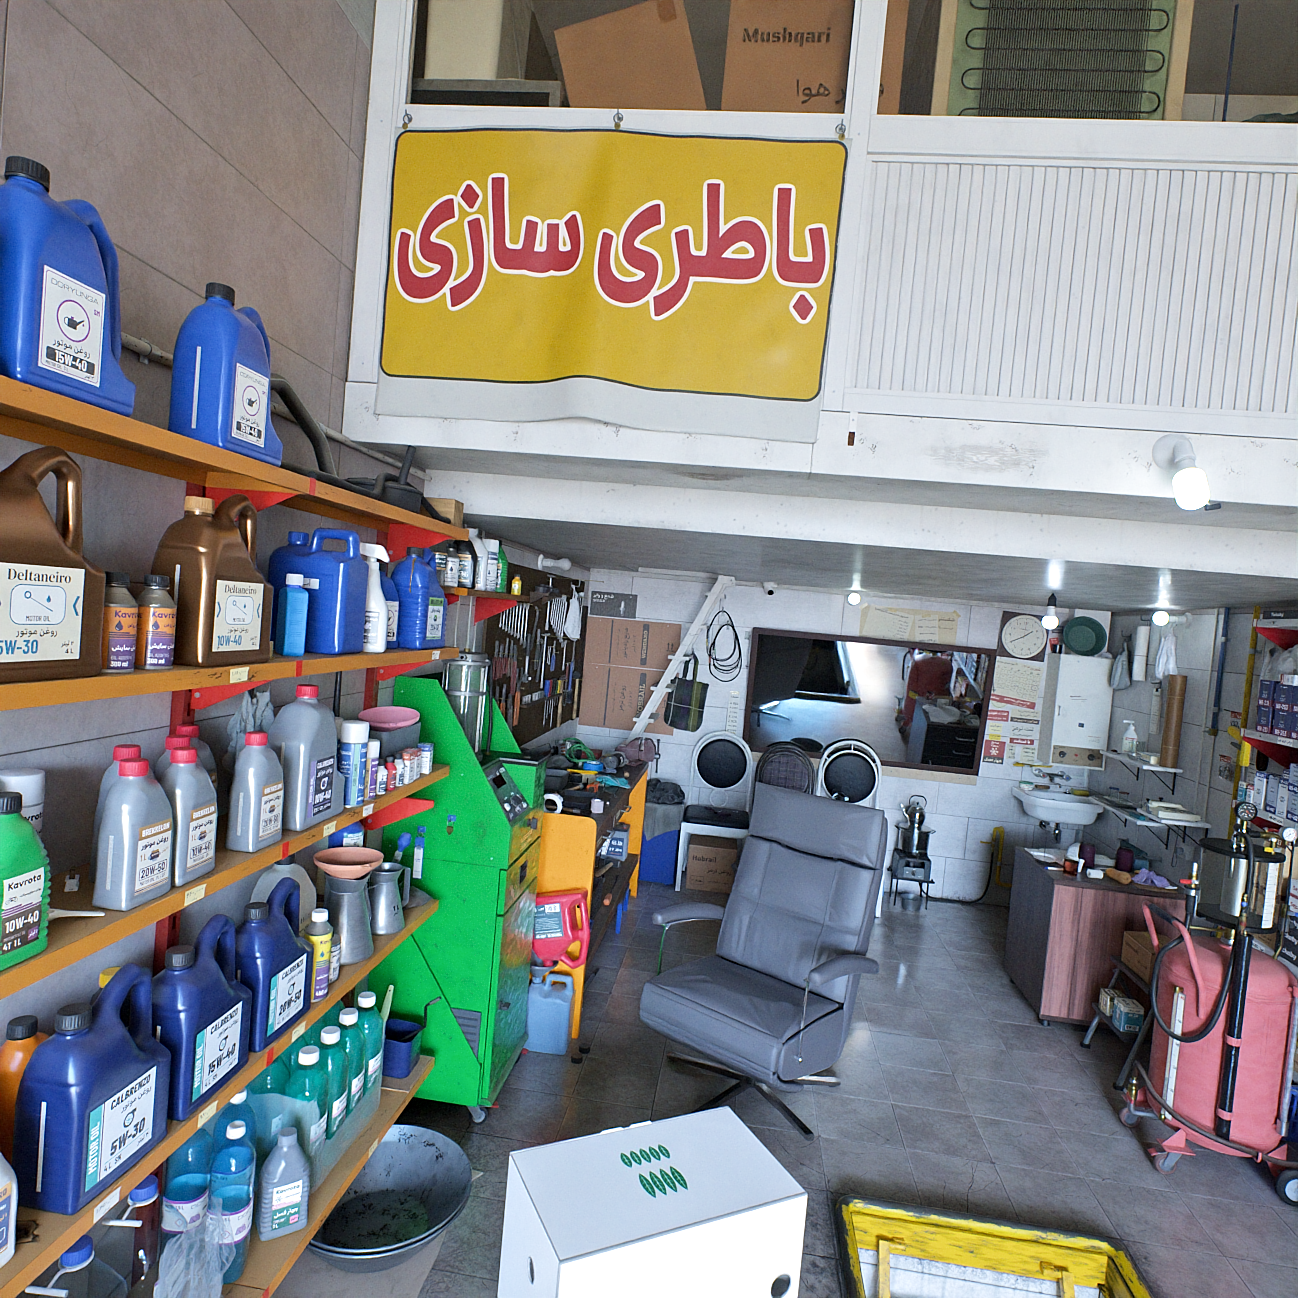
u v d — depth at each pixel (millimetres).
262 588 1548
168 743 1517
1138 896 3828
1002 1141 2976
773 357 2131
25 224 1022
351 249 2246
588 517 2819
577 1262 1776
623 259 2161
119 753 1391
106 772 1391
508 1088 3027
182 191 1603
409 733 2453
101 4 1379
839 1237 2403
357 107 2209
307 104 1984
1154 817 4206
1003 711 5634
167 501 1640
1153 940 3123
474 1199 2452
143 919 1306
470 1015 2743
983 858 5676
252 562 1579
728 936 3385
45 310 1046
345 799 2018
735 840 5518
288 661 1657
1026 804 5382
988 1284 2484
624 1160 2107
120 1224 1531
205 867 1469
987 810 5665
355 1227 2269
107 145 1418
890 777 5732
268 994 1705
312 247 2061
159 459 1564
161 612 1314
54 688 1096
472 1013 2742
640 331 2166
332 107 2091
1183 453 1959
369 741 2099
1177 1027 2888
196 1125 1493
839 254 2120
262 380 1504
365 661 1984
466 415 2232
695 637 5756
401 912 2393
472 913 2748
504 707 3918
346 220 2207
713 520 2771
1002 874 5664
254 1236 1873
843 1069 3368
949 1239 2492
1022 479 2083
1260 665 3841
